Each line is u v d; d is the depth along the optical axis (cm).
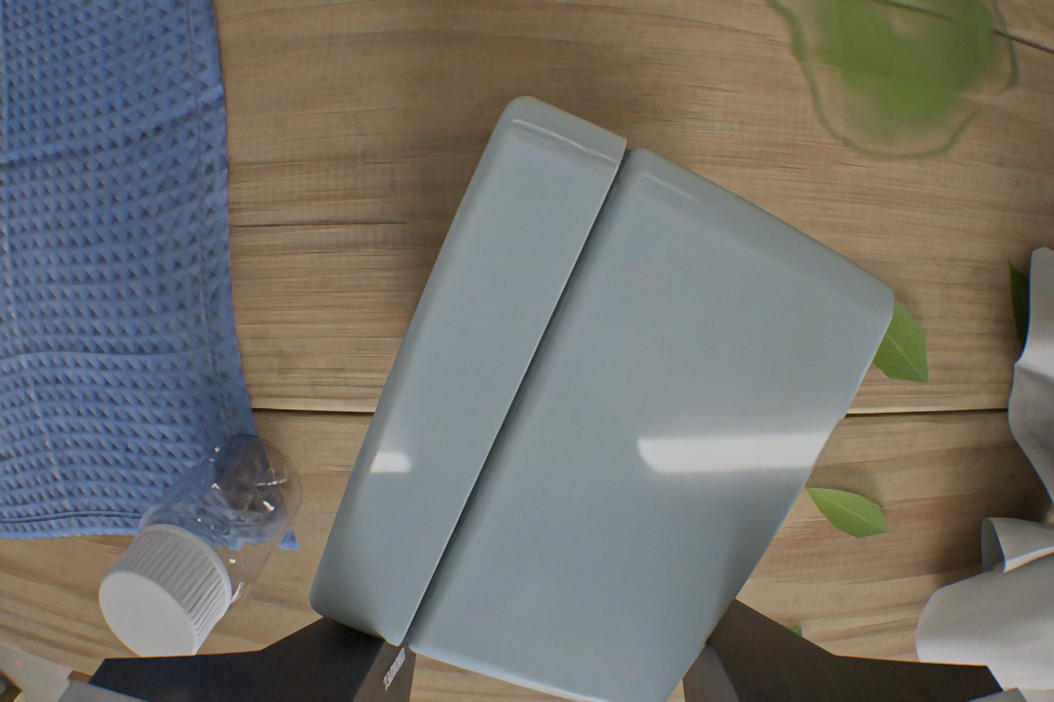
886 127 19.5
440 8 18.9
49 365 21.4
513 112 7.8
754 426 8.7
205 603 14.6
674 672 9.7
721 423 8.7
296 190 20.2
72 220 20.1
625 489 8.9
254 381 21.5
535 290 8.2
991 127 19.3
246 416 21.6
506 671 9.6
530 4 18.9
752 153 19.8
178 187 19.9
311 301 20.9
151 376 21.4
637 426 8.7
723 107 19.5
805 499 22.4
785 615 23.5
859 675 7.7
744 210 8.2
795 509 22.4
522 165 7.9
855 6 18.5
